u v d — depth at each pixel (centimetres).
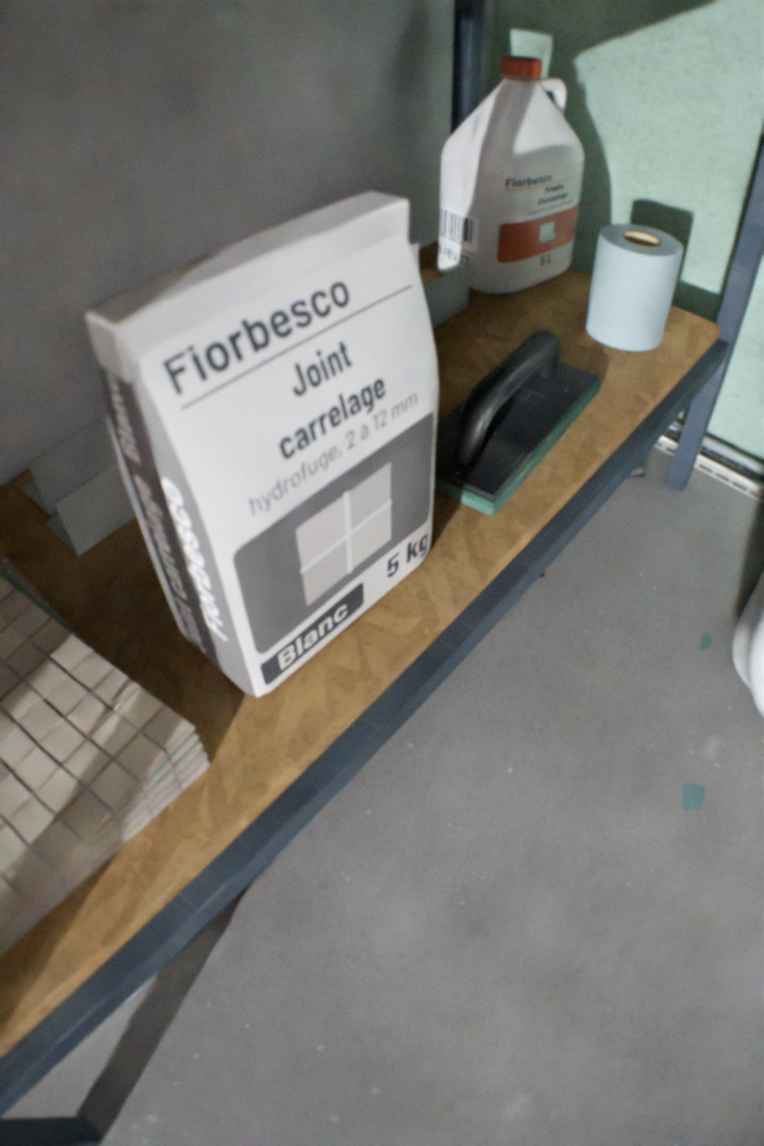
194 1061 53.0
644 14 72.9
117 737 41.6
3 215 53.9
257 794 41.7
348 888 64.2
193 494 31.9
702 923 59.7
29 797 38.9
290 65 67.6
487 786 70.9
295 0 62.4
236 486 33.1
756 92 70.7
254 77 65.3
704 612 84.9
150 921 38.0
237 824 40.7
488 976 58.1
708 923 59.7
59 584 53.3
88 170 57.9
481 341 75.5
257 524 35.3
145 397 29.1
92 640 49.6
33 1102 49.3
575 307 81.2
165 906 38.6
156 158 62.8
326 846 67.1
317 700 46.1
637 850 65.4
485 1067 52.5
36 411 68.4
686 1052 51.7
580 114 88.9
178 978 58.1
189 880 39.4
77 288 64.5
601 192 95.5
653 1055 51.9
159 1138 48.1
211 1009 56.3
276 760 43.3
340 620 47.6
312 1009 56.5
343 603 46.7
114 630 50.2
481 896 63.3
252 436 32.8
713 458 105.1
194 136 64.5
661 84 78.1
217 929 61.4
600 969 57.8
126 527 57.3
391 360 37.6
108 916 36.4
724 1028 52.7
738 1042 51.7
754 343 93.9
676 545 92.7
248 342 31.4
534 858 65.5
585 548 92.6
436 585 52.4
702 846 65.0
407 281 36.9
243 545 35.3
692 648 81.4
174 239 70.4
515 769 72.1
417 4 74.8
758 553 91.4
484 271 80.7
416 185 95.7
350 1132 49.0
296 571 40.3
